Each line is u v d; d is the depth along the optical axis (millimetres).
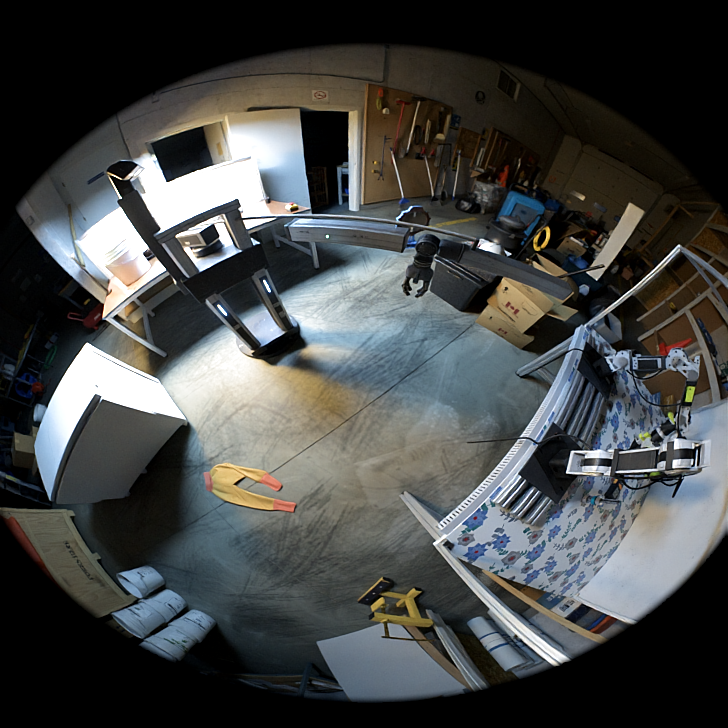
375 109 787
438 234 2343
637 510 354
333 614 614
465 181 3002
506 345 1573
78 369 541
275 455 1178
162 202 784
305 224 555
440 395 1378
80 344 1497
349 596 725
